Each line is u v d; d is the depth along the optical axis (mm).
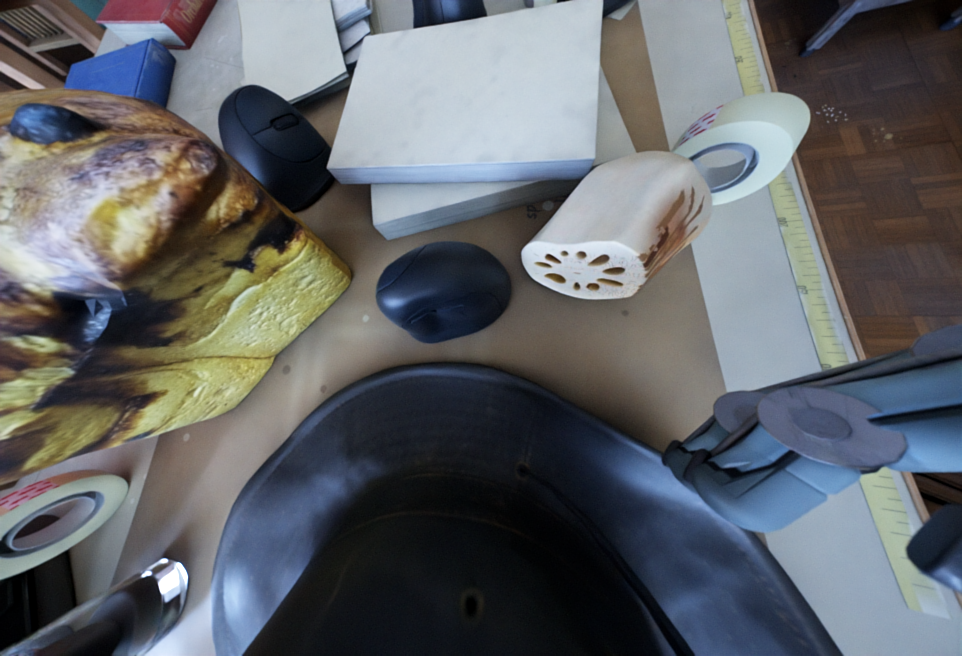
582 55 159
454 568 87
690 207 104
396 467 141
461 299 124
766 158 121
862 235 780
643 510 127
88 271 81
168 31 324
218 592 145
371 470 142
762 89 172
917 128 822
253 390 194
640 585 82
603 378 148
